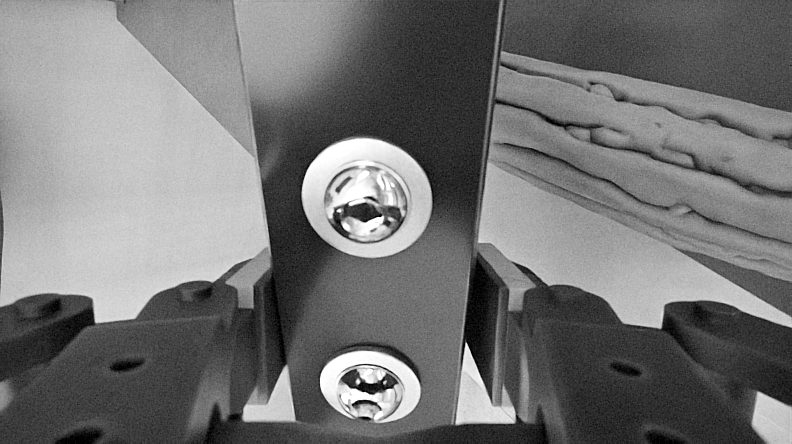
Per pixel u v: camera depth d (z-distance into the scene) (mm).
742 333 53
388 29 55
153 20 398
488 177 172
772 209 85
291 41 57
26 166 511
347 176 61
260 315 72
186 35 353
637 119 99
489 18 54
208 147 652
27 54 454
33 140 501
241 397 66
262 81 60
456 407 88
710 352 53
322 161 63
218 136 652
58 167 534
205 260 773
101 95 520
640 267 137
